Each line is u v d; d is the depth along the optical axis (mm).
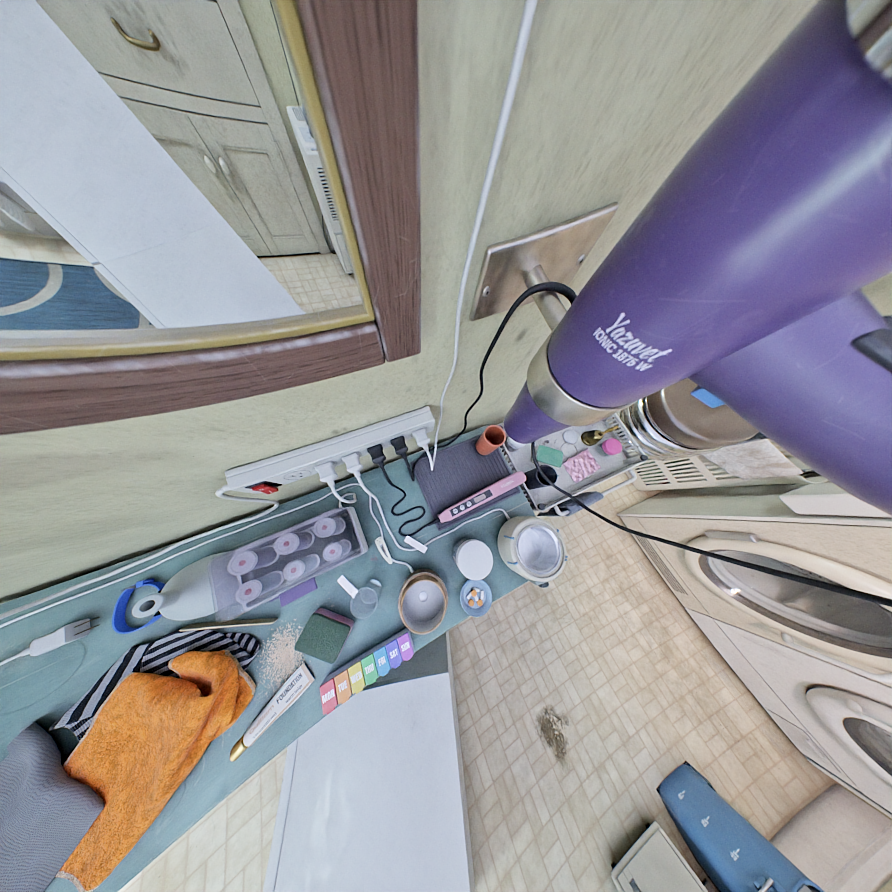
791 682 1143
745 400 139
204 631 418
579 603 1307
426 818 434
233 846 969
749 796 1214
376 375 248
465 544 426
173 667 389
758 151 89
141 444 220
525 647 1215
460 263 177
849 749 1085
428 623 434
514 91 115
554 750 1135
